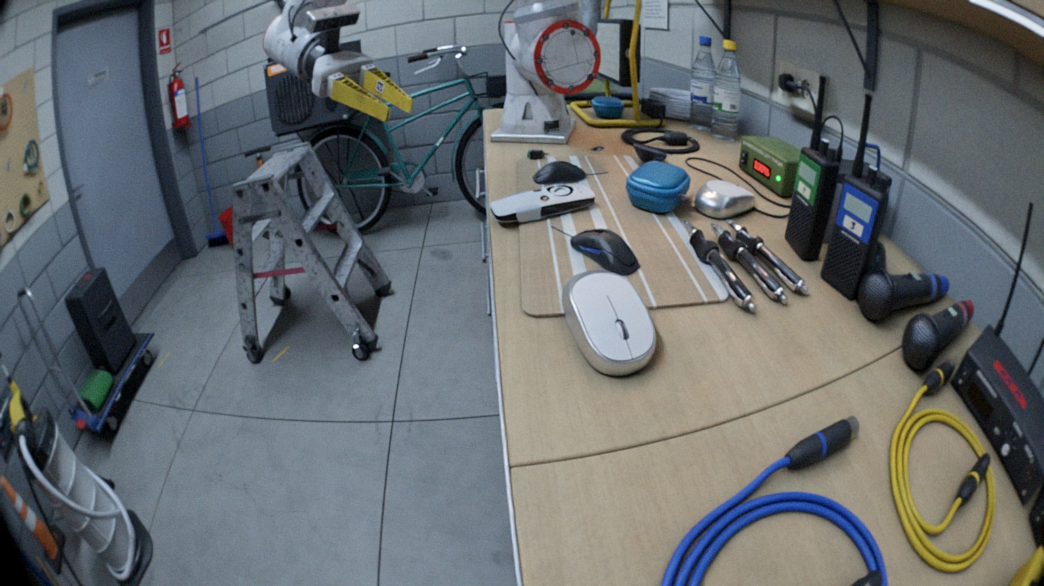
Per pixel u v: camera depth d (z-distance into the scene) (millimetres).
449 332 1736
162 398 1238
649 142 769
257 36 2039
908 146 390
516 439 251
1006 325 201
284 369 1511
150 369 1373
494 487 1131
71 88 831
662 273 396
